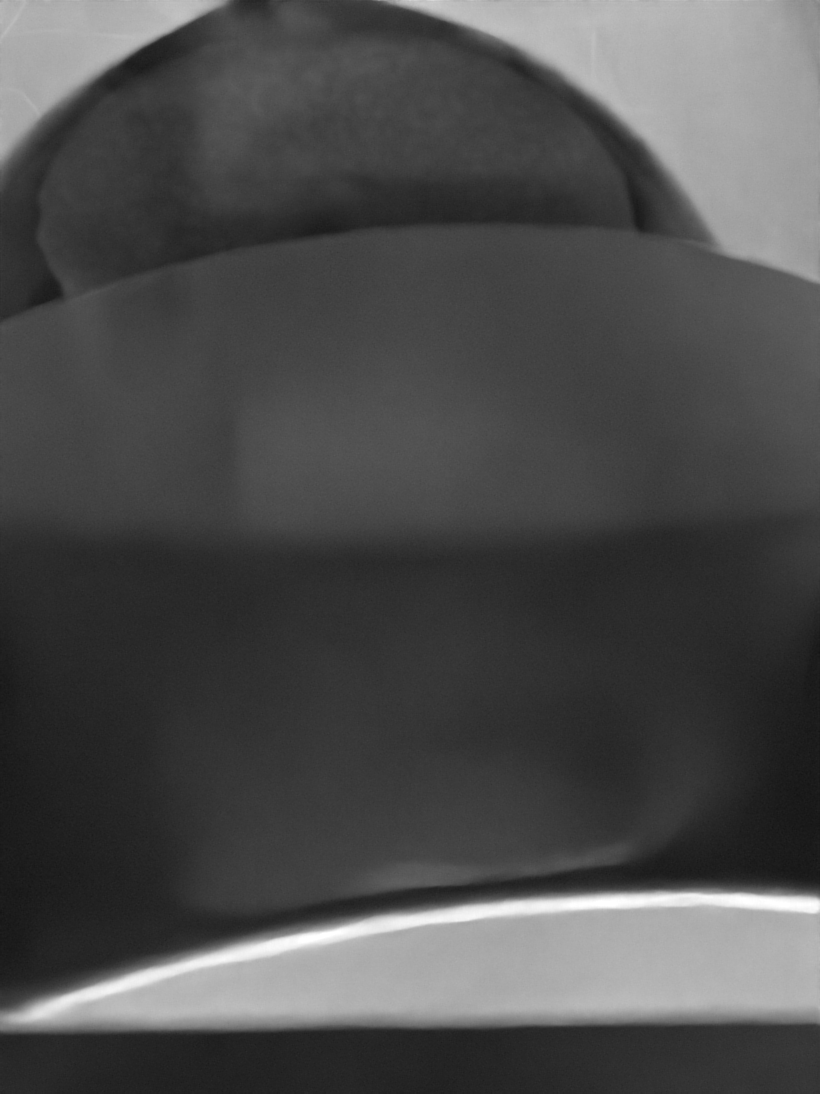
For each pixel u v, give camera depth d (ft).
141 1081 0.252
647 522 0.449
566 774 0.424
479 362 0.458
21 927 0.431
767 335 0.482
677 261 0.480
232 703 0.431
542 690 0.430
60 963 0.427
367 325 0.460
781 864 0.430
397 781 0.422
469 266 0.467
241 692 0.431
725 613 0.445
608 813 0.423
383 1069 0.253
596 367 0.462
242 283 0.466
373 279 0.464
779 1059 0.254
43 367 0.470
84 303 0.473
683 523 0.451
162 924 0.422
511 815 0.421
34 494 0.460
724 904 0.430
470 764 0.423
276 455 0.450
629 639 0.437
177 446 0.454
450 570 0.438
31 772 0.438
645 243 0.479
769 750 0.436
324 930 0.419
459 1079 0.251
